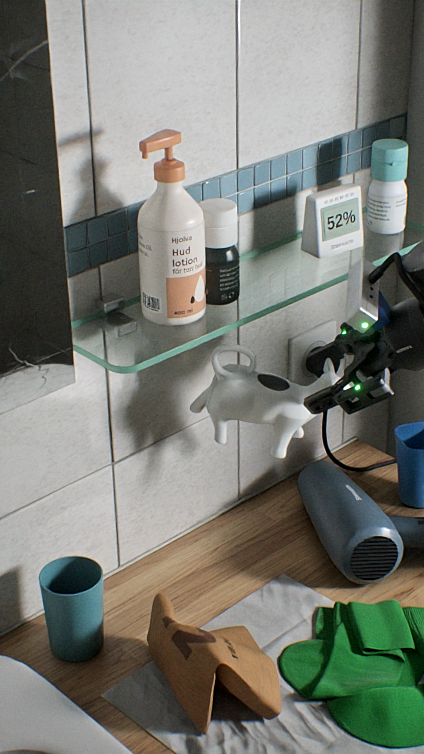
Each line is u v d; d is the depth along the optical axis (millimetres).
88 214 1290
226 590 1485
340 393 1328
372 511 1475
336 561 1467
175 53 1293
